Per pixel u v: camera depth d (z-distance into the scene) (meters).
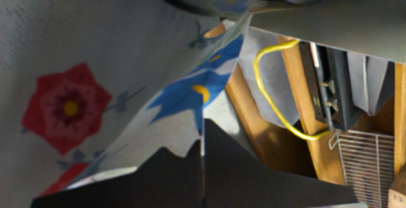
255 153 1.776
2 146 0.128
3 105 0.124
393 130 1.736
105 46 0.157
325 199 0.084
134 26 0.163
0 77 0.120
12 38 0.120
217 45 0.258
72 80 0.151
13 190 0.132
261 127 1.583
